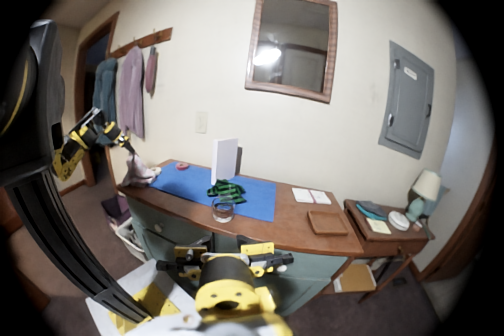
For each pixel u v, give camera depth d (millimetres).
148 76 623
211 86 657
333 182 680
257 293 93
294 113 619
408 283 588
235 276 103
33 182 57
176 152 834
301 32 454
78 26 549
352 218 575
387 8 245
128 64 609
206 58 608
